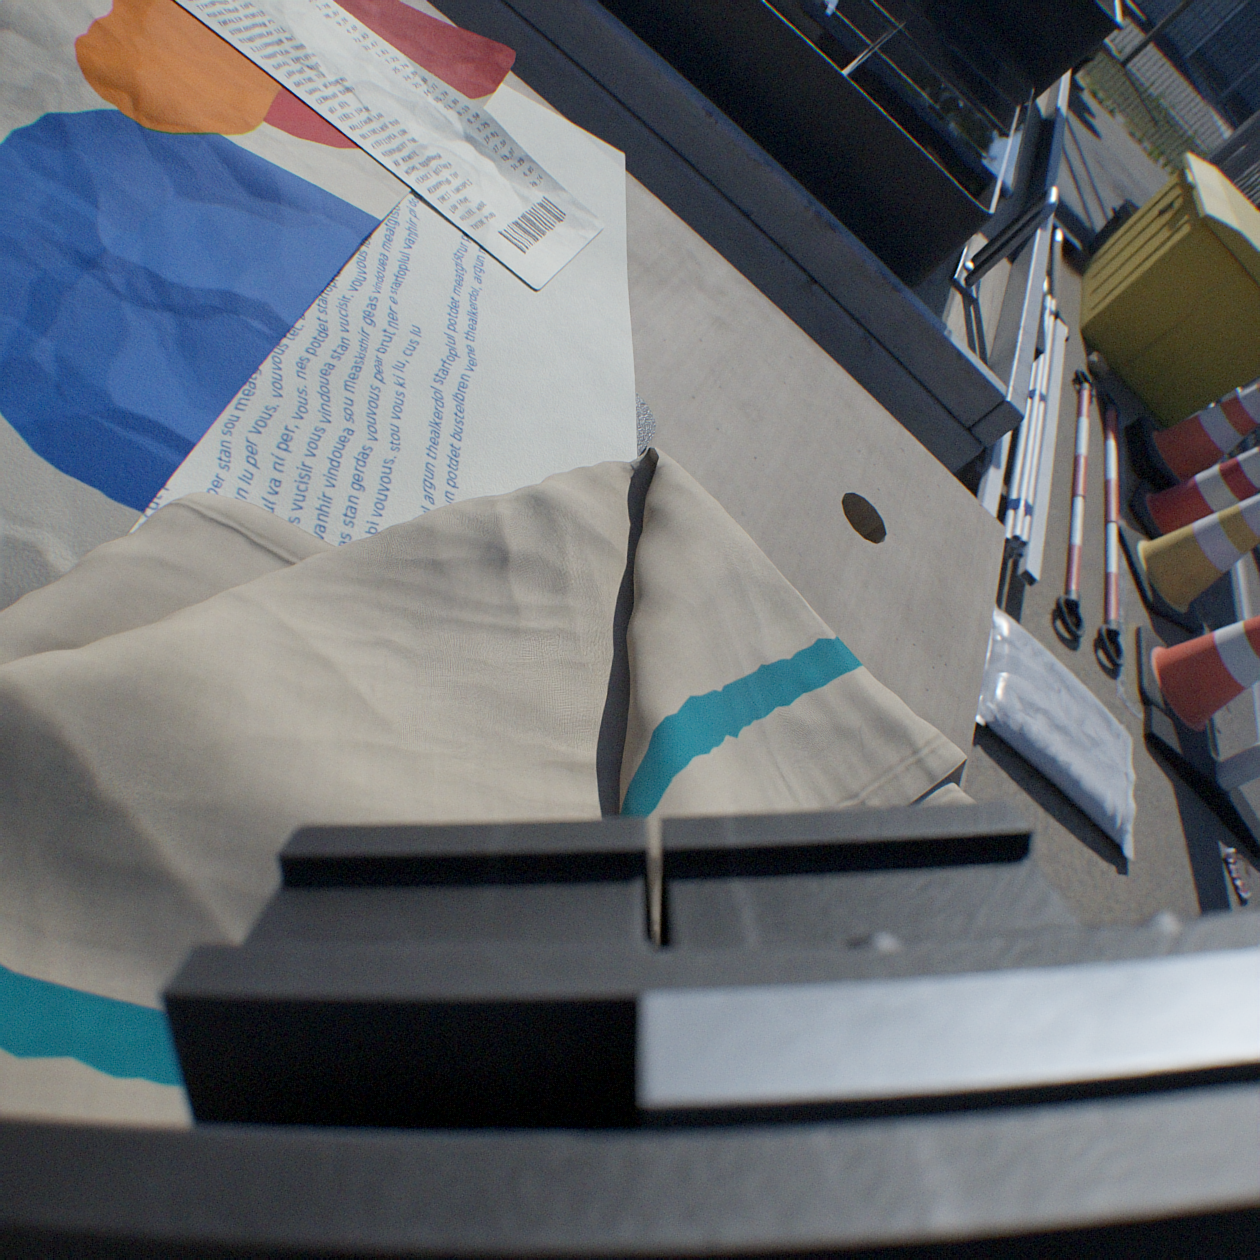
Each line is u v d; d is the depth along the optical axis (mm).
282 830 157
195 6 261
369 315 240
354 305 239
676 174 404
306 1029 50
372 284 246
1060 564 2379
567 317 285
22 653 149
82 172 210
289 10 288
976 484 2278
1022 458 2345
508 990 50
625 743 199
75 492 174
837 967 51
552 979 51
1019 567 2129
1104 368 3278
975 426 421
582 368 277
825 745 247
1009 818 69
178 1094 137
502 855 68
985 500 2138
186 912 147
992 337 490
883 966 50
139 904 143
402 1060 51
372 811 166
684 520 241
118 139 218
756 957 52
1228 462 2756
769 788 221
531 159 320
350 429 219
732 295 354
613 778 199
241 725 159
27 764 134
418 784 175
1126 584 2569
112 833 142
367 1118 52
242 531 187
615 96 396
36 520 168
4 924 130
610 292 308
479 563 214
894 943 52
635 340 305
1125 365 3468
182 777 150
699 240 362
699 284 345
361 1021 50
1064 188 4655
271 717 164
